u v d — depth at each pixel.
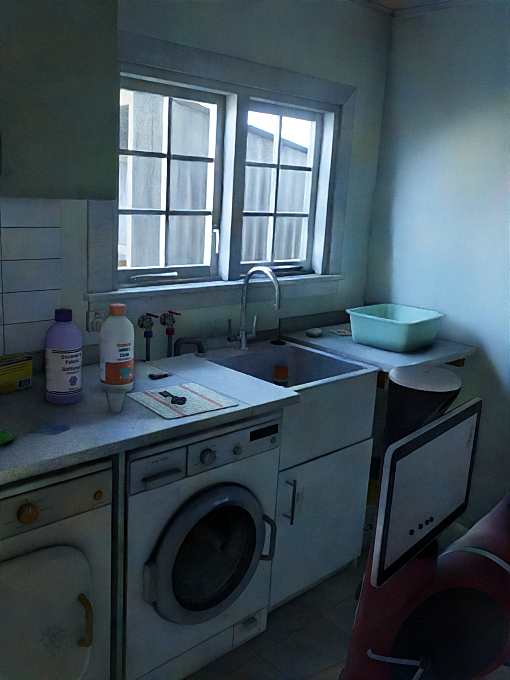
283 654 2.257
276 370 2.705
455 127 2.911
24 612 1.576
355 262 3.270
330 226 3.072
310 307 3.099
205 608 2.038
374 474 3.138
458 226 2.958
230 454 2.020
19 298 2.080
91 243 2.203
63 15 1.663
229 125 2.577
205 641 2.132
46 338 1.859
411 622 0.757
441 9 2.892
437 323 2.898
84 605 1.665
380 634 0.789
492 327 2.899
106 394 1.999
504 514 0.879
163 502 1.872
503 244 2.818
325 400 2.371
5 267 2.027
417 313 3.021
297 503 2.372
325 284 3.116
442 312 3.068
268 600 2.322
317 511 2.471
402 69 3.066
